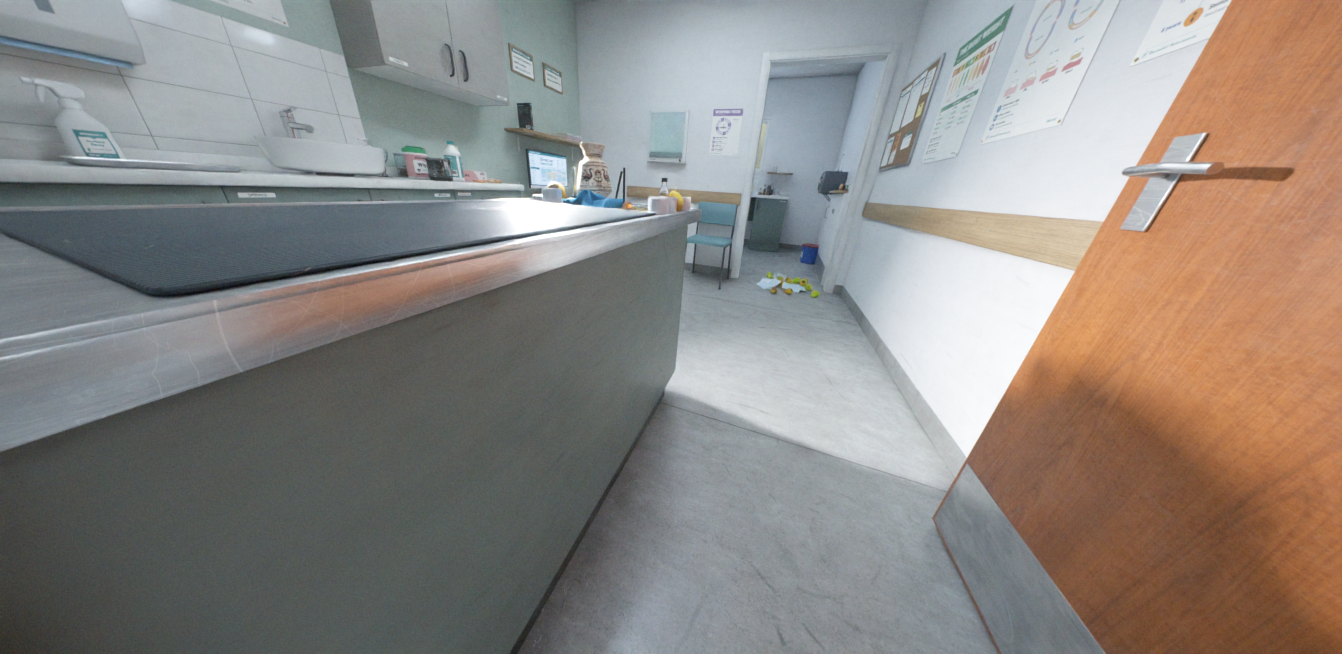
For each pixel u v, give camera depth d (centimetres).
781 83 468.6
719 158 304.9
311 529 24.1
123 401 14.1
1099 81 82.5
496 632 48.8
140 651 17.7
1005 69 121.6
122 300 16.5
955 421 112.7
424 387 30.7
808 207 509.4
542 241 38.2
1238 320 41.1
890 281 192.9
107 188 82.2
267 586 22.3
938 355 130.1
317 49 149.8
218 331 16.2
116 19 99.5
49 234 25.7
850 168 369.1
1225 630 37.8
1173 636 41.8
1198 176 47.5
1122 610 47.2
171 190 90.9
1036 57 106.2
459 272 28.5
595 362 64.3
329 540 25.4
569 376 55.7
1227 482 39.6
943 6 190.8
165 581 18.0
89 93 103.3
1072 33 93.5
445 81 178.5
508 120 258.3
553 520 59.5
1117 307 54.9
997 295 104.0
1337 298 34.4
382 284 22.9
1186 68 64.4
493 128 246.6
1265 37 43.2
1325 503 33.0
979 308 111.3
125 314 13.9
